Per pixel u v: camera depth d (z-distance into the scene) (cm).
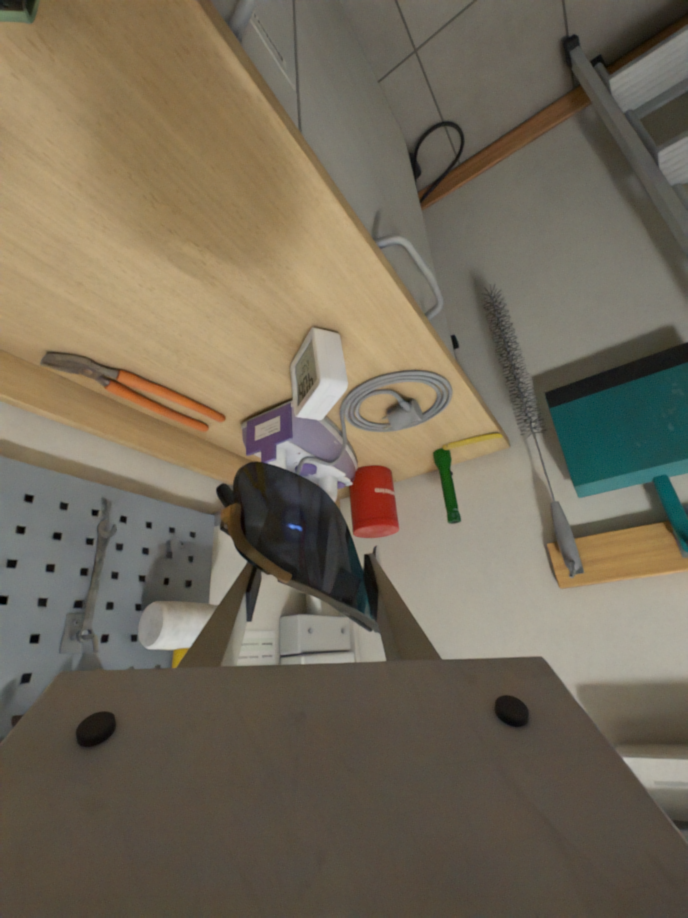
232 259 41.9
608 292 85.8
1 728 40.7
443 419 74.1
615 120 81.7
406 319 51.3
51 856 5.5
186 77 28.8
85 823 5.9
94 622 50.4
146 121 31.0
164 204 36.5
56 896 5.1
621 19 93.5
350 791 6.4
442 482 82.7
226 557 72.9
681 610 64.1
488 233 107.9
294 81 45.6
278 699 8.1
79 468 56.1
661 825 6.0
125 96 29.5
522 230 102.4
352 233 40.4
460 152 115.0
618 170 93.1
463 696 8.3
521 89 103.8
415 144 113.3
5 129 30.7
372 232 54.6
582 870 5.5
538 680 8.8
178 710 7.8
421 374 60.5
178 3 25.6
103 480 58.4
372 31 92.1
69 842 5.6
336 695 8.2
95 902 5.0
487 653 77.3
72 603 49.1
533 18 92.2
